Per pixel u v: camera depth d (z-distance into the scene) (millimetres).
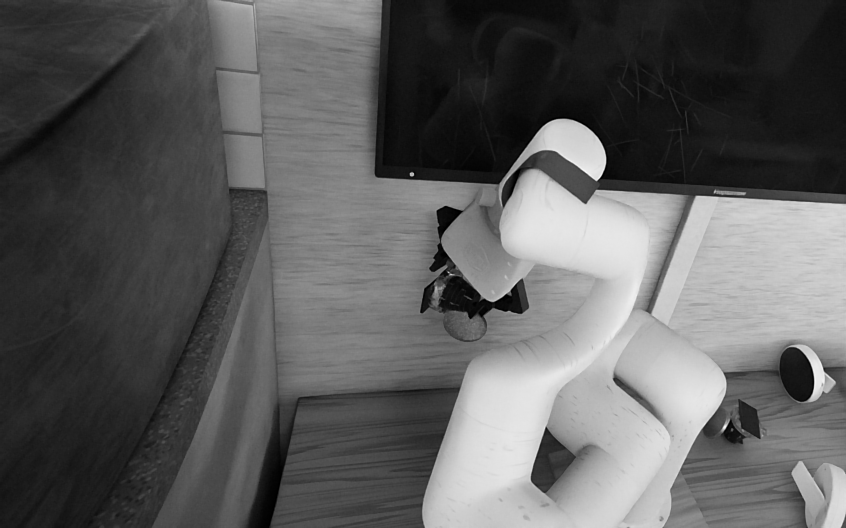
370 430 954
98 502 447
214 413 600
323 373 957
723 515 983
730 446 1092
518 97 699
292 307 871
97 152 373
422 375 1017
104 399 420
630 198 914
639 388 802
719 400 784
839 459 1129
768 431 1088
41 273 338
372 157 770
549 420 761
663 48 710
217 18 633
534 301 986
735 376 1229
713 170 835
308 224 801
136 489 474
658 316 1057
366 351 954
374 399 997
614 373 824
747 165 846
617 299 577
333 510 851
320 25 666
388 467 915
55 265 347
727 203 971
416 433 968
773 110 803
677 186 837
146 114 431
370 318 919
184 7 491
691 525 947
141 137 425
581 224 540
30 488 375
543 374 541
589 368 779
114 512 464
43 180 331
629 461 712
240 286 654
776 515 1007
